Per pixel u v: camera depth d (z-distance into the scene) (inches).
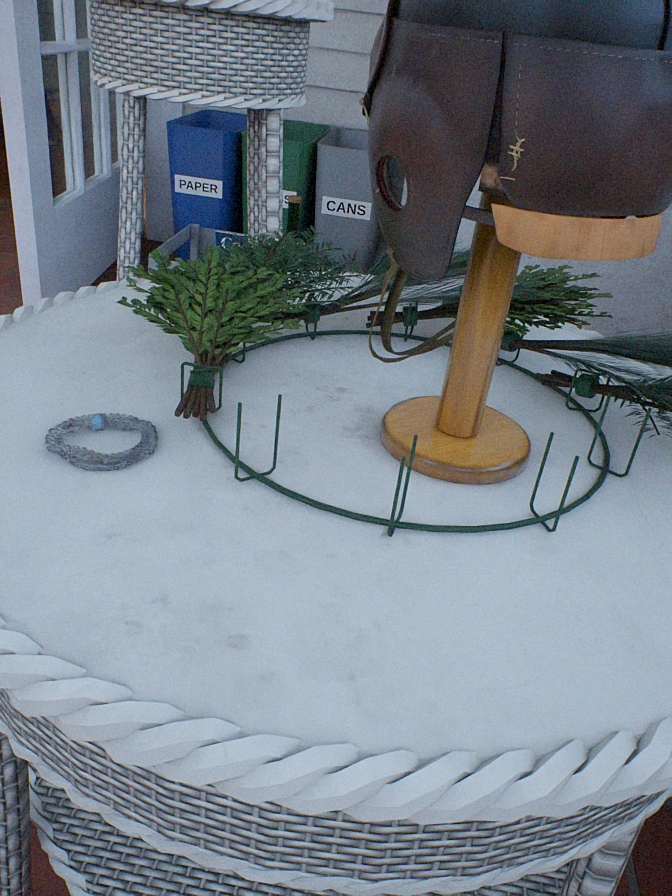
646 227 14.92
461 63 13.65
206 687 12.42
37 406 19.87
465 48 13.51
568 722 12.62
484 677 13.29
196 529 16.06
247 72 34.11
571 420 22.67
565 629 14.60
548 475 19.67
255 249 26.37
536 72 12.95
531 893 21.93
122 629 13.34
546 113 13.12
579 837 14.96
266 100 35.34
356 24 81.22
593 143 13.22
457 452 19.10
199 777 11.30
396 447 19.31
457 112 13.95
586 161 13.38
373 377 23.79
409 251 16.85
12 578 14.15
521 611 14.92
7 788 19.92
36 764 15.77
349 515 16.87
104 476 17.40
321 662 13.18
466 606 14.87
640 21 12.60
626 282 64.42
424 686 12.96
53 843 21.69
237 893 21.02
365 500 17.72
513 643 14.11
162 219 94.42
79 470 17.50
